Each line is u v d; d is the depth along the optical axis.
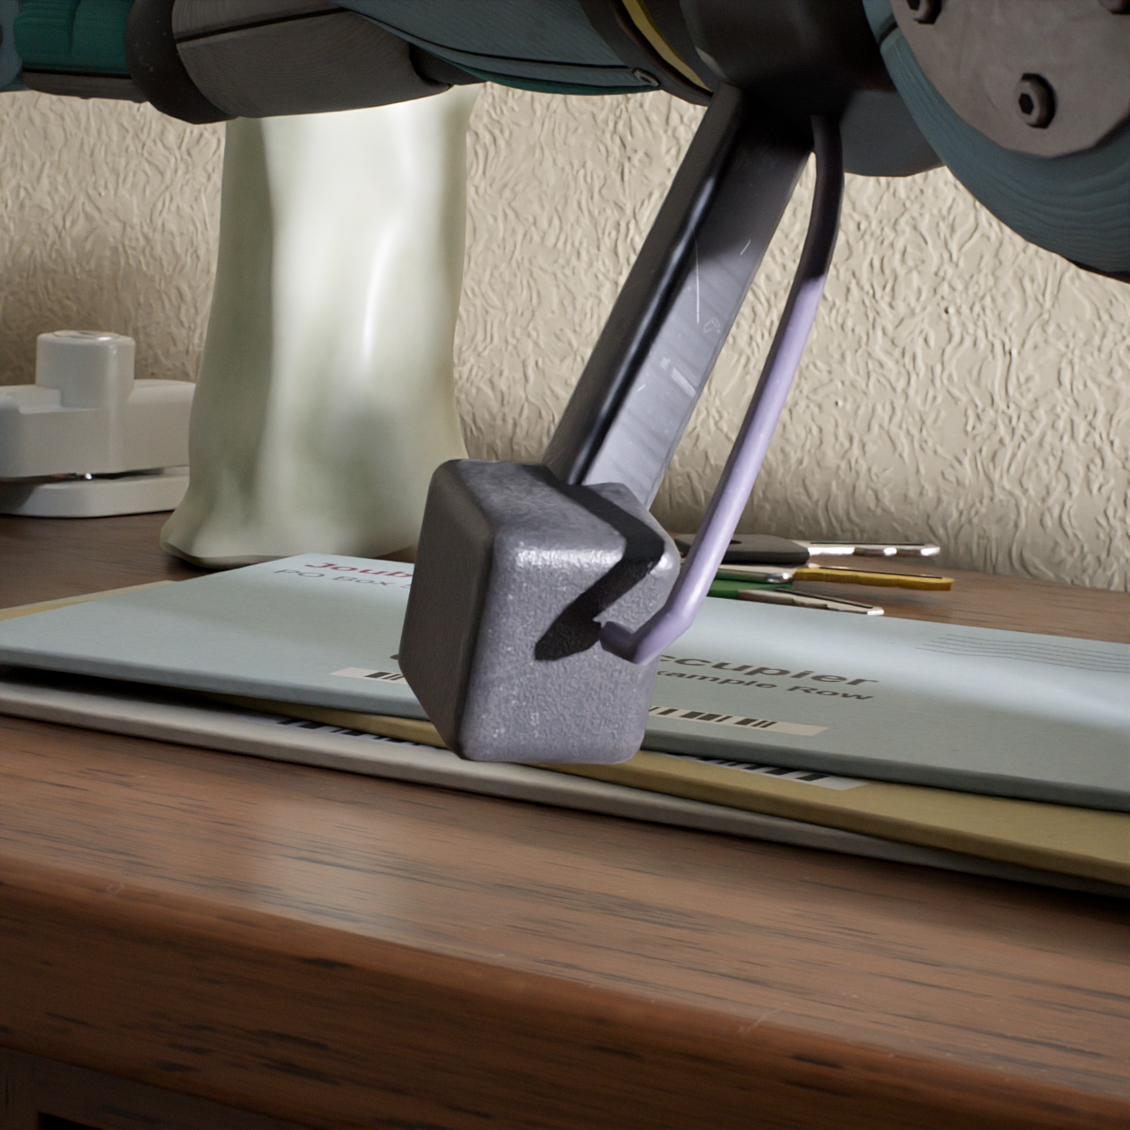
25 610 0.507
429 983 0.337
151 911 0.357
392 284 0.590
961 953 0.349
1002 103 0.316
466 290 0.735
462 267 0.606
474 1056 0.334
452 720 0.340
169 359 0.782
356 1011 0.342
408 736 0.433
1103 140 0.306
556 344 0.723
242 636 0.476
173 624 0.484
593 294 0.717
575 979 0.331
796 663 0.477
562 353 0.722
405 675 0.354
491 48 0.418
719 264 0.362
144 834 0.385
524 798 0.413
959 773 0.405
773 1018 0.320
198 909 0.354
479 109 0.729
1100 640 0.568
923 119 0.334
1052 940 0.356
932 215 0.671
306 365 0.588
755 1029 0.318
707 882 0.376
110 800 0.402
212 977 0.352
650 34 0.393
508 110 0.724
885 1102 0.309
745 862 0.387
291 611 0.501
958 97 0.322
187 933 0.353
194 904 0.355
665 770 0.409
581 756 0.345
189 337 0.778
